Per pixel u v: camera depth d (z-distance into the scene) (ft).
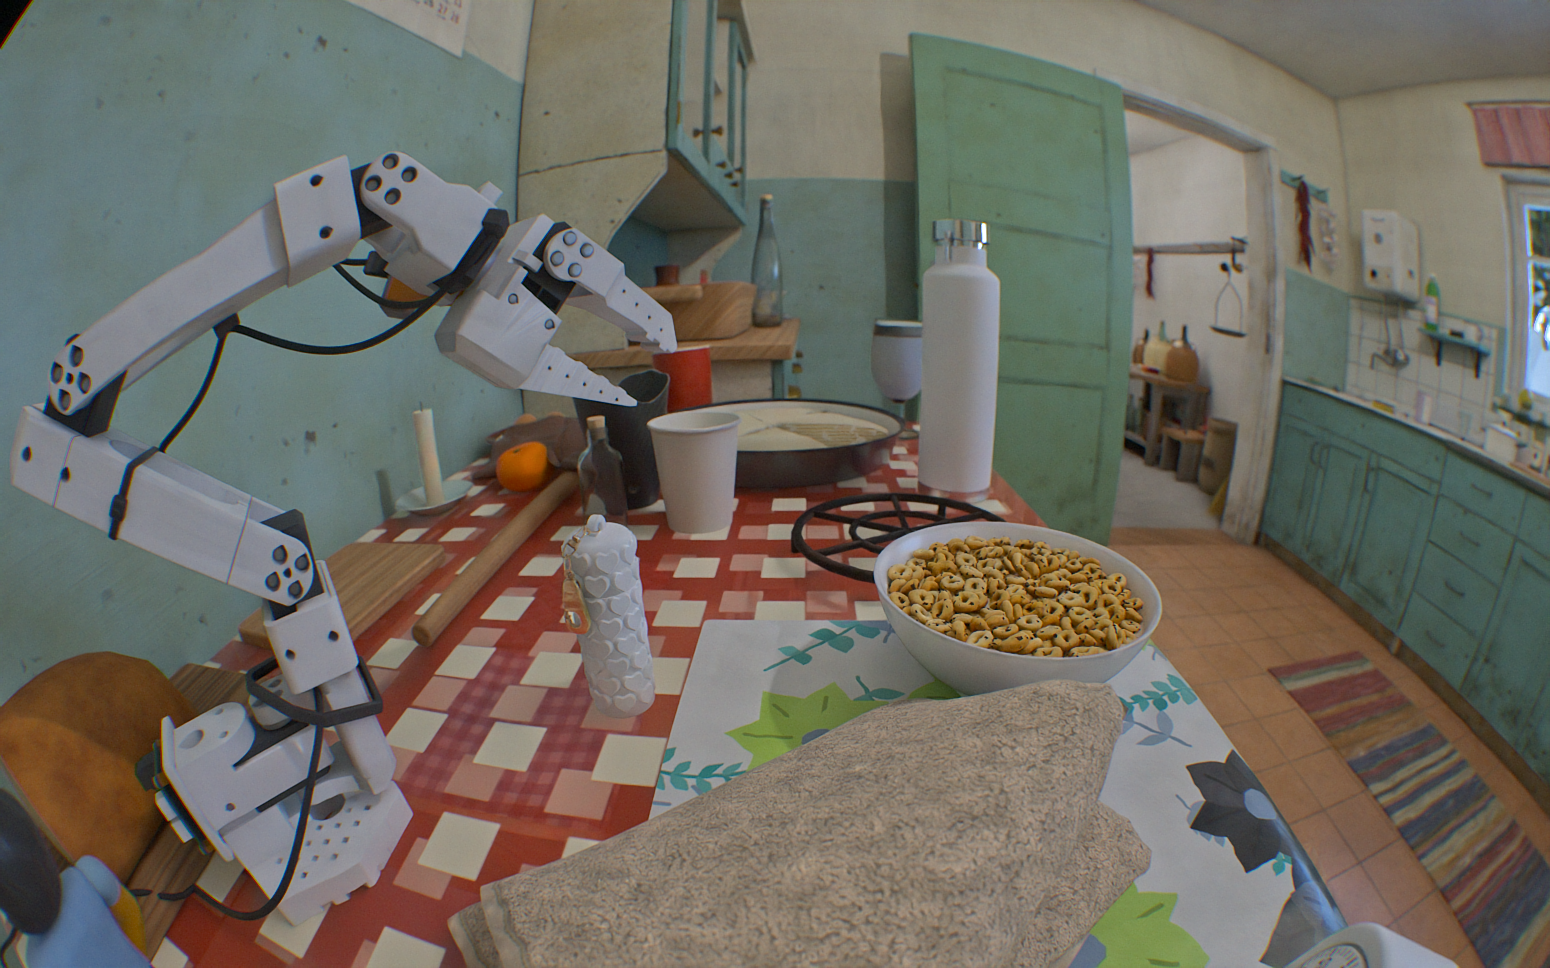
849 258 6.542
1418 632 4.018
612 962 0.370
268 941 0.441
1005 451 6.961
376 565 1.372
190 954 0.477
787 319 6.364
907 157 5.998
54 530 0.429
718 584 2.235
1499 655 2.586
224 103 0.625
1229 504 8.185
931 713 0.703
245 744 0.459
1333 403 5.611
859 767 0.618
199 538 0.374
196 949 0.503
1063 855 0.483
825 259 6.553
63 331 0.374
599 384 0.824
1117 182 5.667
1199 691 4.657
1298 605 5.941
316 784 0.562
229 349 1.003
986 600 0.921
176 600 0.860
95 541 0.568
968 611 0.903
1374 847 2.377
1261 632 5.460
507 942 0.409
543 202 2.721
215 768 0.406
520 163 2.610
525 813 1.094
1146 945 0.487
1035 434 6.916
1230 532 8.175
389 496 1.965
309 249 0.398
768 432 2.285
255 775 0.461
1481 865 1.558
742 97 5.434
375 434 1.841
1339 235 5.630
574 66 2.369
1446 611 3.542
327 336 1.466
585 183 2.690
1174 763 0.763
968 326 1.660
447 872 0.597
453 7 1.473
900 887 0.416
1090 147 5.490
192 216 0.700
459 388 2.466
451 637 1.709
